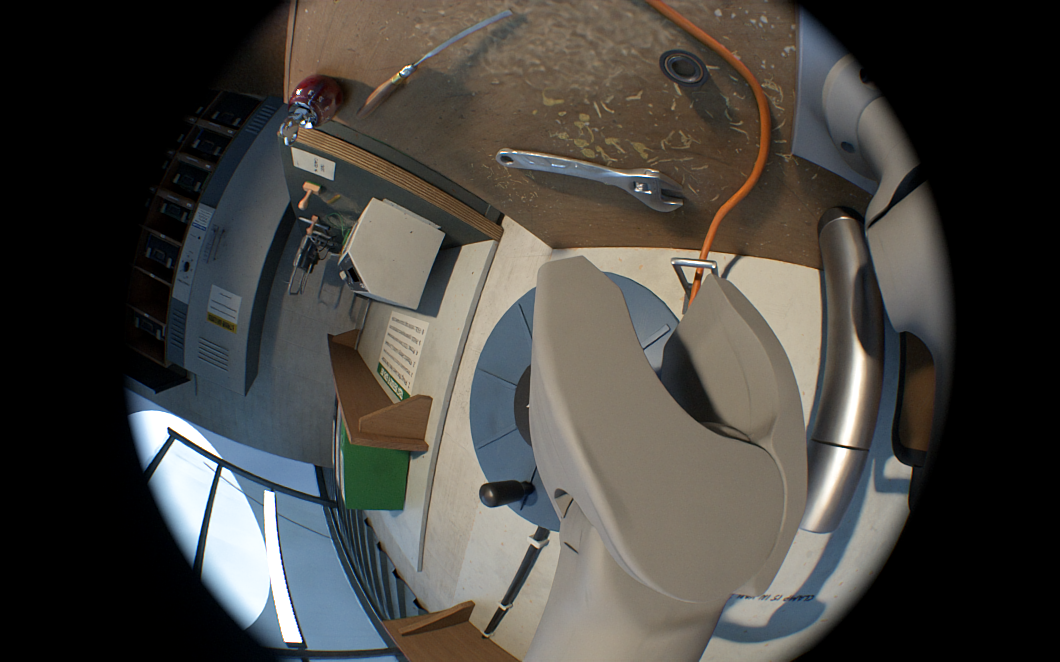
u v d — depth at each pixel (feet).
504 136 0.735
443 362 2.122
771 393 0.181
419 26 0.209
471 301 2.072
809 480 0.276
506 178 1.011
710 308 0.312
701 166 0.573
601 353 0.198
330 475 6.270
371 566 2.791
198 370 1.173
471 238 2.214
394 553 2.328
